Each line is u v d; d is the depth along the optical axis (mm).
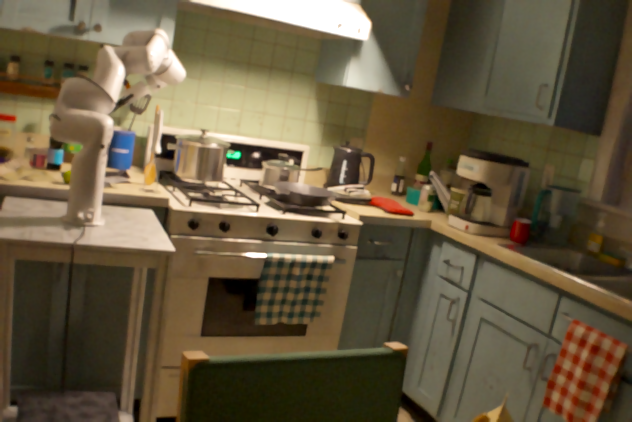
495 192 2627
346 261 2522
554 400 2004
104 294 2219
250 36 2799
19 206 1806
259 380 1012
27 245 1525
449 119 3386
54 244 1543
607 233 2622
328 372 1075
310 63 2957
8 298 1930
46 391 2005
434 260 2749
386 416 1160
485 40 2940
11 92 2420
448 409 2560
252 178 2885
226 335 2378
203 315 2315
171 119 2748
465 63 3064
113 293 2232
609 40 2563
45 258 1545
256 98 2890
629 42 2544
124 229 1778
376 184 3271
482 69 2951
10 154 2343
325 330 2567
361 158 3125
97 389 2291
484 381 2397
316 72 2976
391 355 1149
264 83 2887
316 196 2426
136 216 1954
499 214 2597
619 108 2584
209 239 2248
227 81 2810
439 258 2721
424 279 2803
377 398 1141
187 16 2656
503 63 2807
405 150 3317
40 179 2075
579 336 1933
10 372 2138
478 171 2493
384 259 2699
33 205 1848
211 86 2785
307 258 2370
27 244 1517
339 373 1088
